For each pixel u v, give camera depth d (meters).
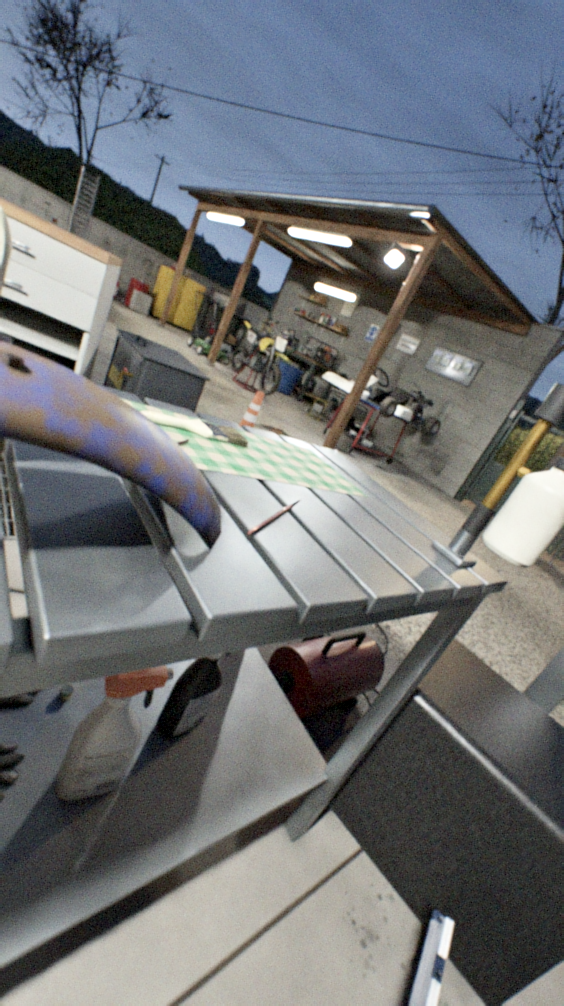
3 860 0.538
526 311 5.111
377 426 7.130
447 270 4.993
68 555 0.271
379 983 0.767
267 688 0.994
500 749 0.791
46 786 0.627
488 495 0.626
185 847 0.639
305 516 0.527
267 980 0.703
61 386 0.242
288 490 0.586
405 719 0.841
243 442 0.662
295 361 8.938
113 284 2.237
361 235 4.462
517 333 5.509
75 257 1.756
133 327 6.530
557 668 1.151
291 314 9.207
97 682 0.812
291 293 9.284
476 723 0.829
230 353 9.899
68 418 0.234
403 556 0.561
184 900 0.745
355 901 0.868
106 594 0.256
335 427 4.443
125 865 0.588
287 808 0.974
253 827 0.904
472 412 5.907
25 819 0.583
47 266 1.744
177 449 0.328
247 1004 0.668
